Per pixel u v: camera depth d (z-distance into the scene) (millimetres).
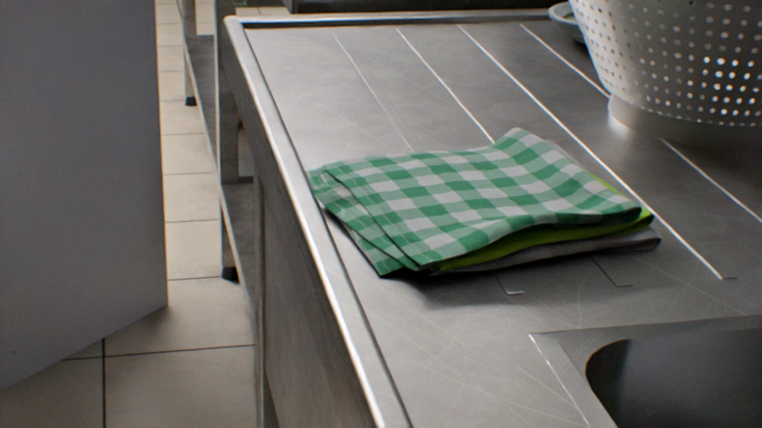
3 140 1997
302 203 707
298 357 939
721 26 761
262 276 1142
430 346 573
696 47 780
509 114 892
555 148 801
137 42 2193
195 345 2300
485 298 620
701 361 602
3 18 1934
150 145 2290
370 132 846
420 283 634
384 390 521
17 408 2084
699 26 767
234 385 2173
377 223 680
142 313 2392
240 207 2357
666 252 678
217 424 2058
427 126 862
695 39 775
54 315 2194
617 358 589
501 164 761
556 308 613
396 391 527
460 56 1029
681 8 762
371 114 882
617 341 584
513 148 780
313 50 1032
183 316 2404
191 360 2249
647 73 818
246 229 2263
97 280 2263
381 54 1027
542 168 748
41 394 2127
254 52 1010
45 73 2034
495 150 785
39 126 2053
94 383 2166
